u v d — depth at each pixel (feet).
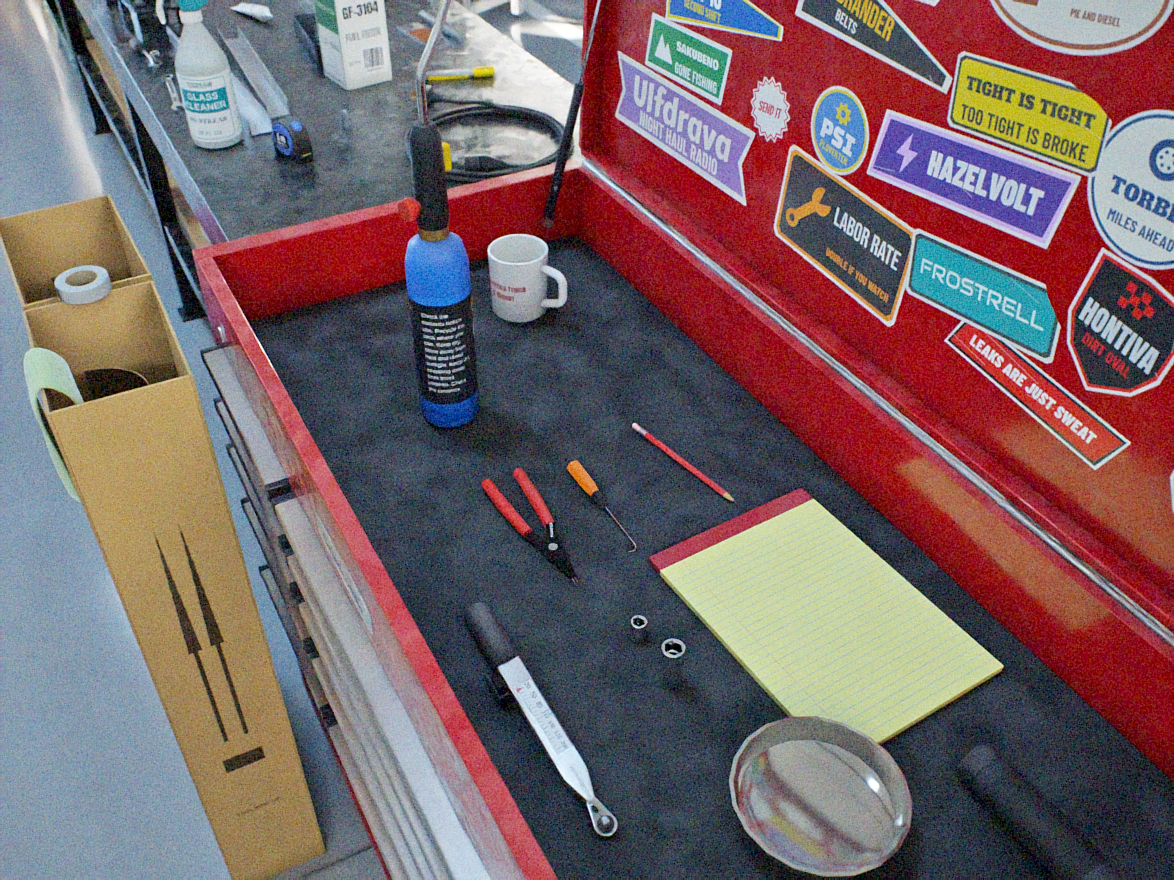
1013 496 3.459
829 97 3.809
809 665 3.417
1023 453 3.476
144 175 10.700
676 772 3.149
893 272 3.771
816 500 4.037
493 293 4.889
